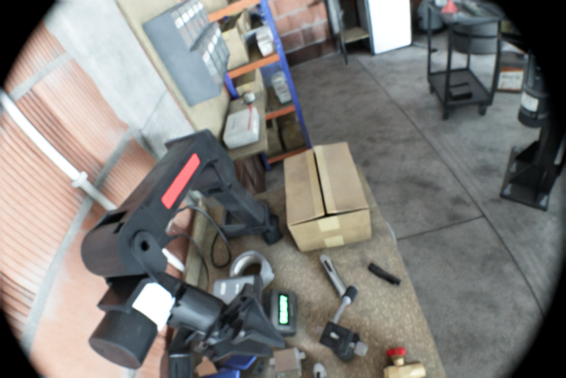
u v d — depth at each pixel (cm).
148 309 26.6
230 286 52.6
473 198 155.9
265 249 78.5
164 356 26.2
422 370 41.3
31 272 37.2
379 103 256.5
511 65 186.8
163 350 61.7
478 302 118.4
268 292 68.9
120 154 66.5
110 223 29.2
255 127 133.4
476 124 195.3
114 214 28.8
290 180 74.7
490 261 128.5
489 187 156.5
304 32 355.7
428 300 128.3
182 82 104.2
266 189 227.0
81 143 54.6
